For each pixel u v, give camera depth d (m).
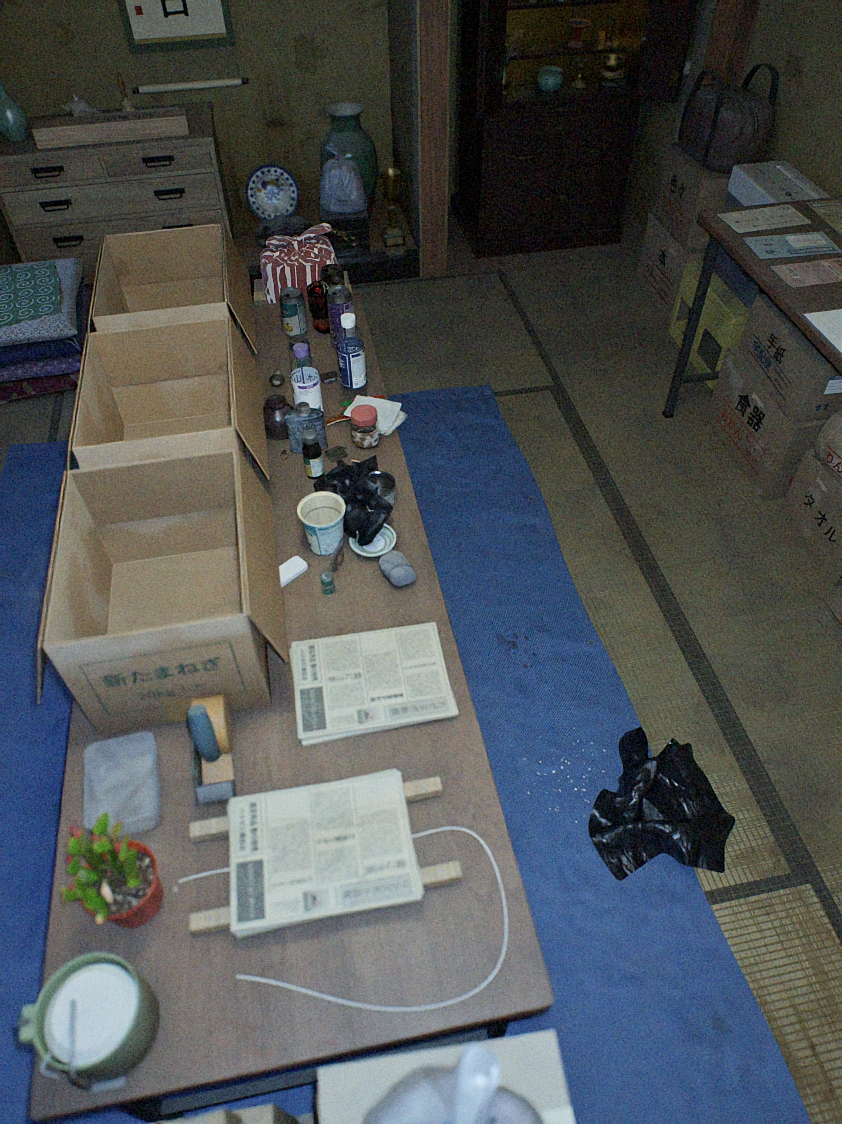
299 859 1.175
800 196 2.482
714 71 2.696
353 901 1.134
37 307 2.791
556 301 3.322
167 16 3.094
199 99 3.362
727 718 1.999
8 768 1.929
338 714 1.363
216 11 3.113
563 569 2.332
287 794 1.243
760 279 2.051
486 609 2.237
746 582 2.295
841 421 2.148
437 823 1.250
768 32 2.798
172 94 3.328
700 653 2.132
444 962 1.115
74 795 1.288
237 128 3.474
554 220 3.516
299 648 1.456
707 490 2.552
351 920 1.154
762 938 1.652
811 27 2.580
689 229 2.917
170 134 3.046
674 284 3.110
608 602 2.252
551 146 3.271
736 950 1.637
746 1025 1.543
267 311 2.256
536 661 2.118
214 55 3.222
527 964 1.112
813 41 2.582
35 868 1.765
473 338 3.146
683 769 1.866
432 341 3.135
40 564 2.372
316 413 1.776
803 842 1.786
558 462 2.650
